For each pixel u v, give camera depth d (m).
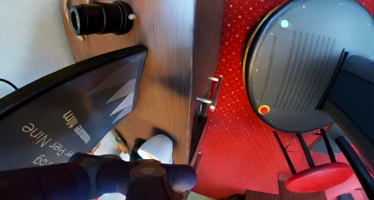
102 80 0.082
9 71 0.081
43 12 0.111
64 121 0.059
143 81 0.154
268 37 0.255
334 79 0.195
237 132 0.845
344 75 0.156
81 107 0.073
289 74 0.279
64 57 0.205
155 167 0.057
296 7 0.170
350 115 0.132
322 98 0.245
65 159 0.073
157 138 0.197
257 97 0.374
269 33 0.247
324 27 0.154
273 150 0.793
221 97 0.730
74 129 0.074
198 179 1.956
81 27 0.061
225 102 0.739
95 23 0.070
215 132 0.944
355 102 0.119
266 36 0.256
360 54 0.113
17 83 0.102
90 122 0.094
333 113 0.195
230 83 0.650
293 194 0.682
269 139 0.749
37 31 0.116
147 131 0.241
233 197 1.789
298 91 0.288
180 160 0.267
